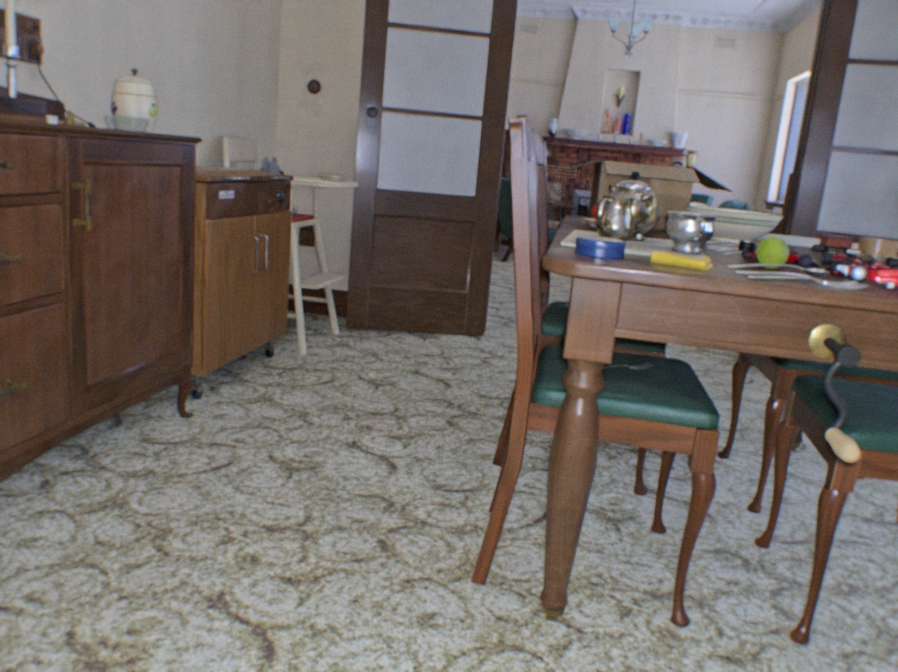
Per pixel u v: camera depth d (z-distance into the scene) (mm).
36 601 1447
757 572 1808
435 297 3987
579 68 9989
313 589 1580
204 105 3329
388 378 3152
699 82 9845
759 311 1287
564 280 6512
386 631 1460
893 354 1261
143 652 1333
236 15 3510
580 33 9896
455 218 3903
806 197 3624
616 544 1891
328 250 4217
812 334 1268
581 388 1371
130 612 1443
